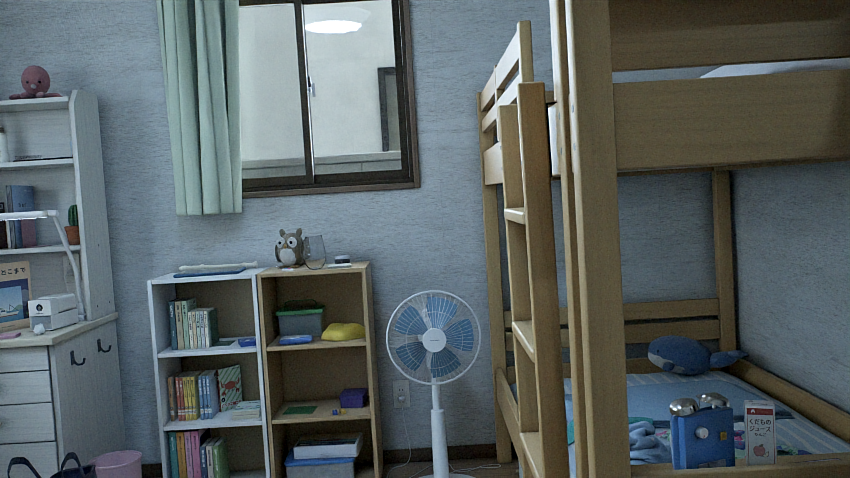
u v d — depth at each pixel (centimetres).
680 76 331.4
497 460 333.7
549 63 331.1
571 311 136.1
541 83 148.2
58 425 280.4
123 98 332.0
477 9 329.9
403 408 339.3
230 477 330.4
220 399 324.9
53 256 331.5
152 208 334.6
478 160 333.4
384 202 334.4
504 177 187.2
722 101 123.0
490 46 330.7
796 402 269.3
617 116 123.1
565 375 331.2
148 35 330.5
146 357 338.1
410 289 336.4
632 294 336.5
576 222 126.6
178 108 315.6
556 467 152.3
